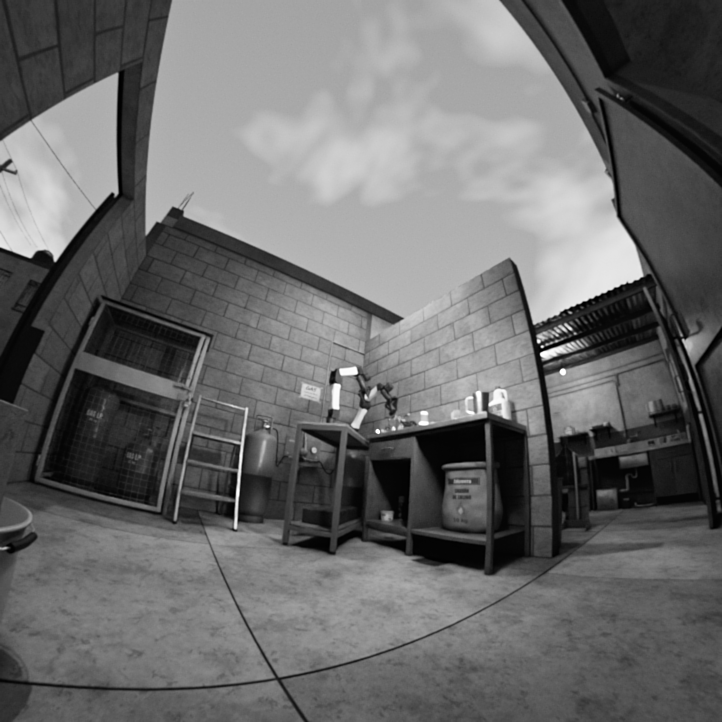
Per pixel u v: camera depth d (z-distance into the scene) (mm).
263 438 2408
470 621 659
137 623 409
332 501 2473
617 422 3777
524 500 1530
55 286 1188
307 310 3547
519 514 1545
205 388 2537
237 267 3118
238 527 1828
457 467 1677
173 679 285
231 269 3063
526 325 1952
